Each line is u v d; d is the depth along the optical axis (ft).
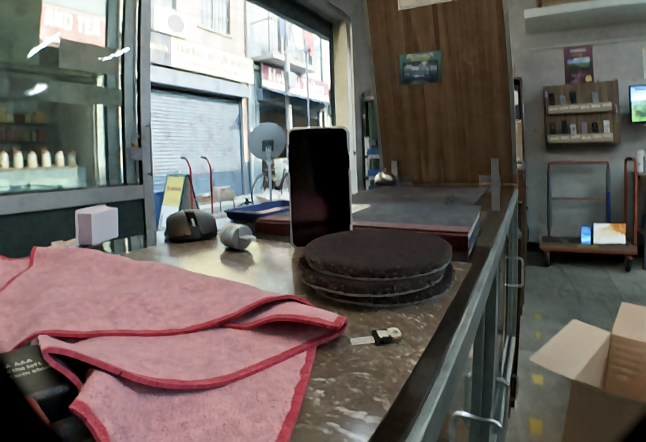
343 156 1.297
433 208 1.791
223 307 0.717
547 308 6.886
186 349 0.581
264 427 0.409
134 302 0.704
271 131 17.362
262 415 0.432
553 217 10.731
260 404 0.454
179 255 1.270
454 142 3.891
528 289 7.985
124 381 0.417
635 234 8.342
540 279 8.556
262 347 0.598
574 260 9.797
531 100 10.945
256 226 1.641
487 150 3.738
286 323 0.691
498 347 3.318
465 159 3.872
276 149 17.981
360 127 12.144
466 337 0.724
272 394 0.477
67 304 0.663
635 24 9.305
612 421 2.669
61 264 1.019
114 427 0.324
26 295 0.776
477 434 1.341
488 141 3.713
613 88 9.354
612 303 6.729
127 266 0.987
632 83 9.465
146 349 0.543
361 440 0.393
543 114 10.784
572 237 10.071
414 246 0.940
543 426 3.680
